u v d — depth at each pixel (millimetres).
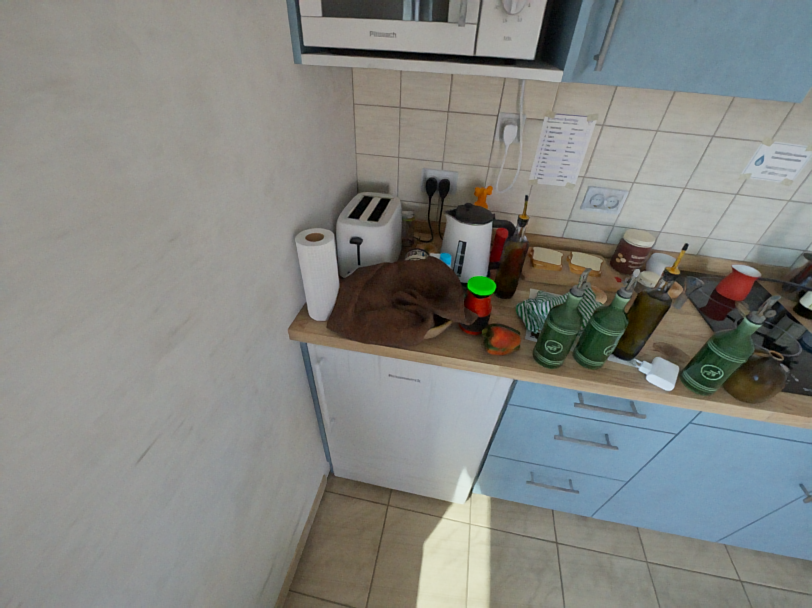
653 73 648
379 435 1128
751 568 1235
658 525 1209
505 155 1051
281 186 733
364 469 1311
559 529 1323
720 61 618
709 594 1172
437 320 893
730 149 958
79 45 322
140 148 403
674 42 615
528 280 1074
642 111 946
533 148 1059
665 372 769
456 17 611
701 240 1130
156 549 524
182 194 476
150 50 394
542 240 1223
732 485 981
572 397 877
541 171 1095
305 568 1195
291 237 813
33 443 335
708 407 754
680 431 883
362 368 924
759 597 1167
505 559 1240
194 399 563
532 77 642
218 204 550
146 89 398
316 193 914
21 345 314
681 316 971
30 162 300
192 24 446
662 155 1002
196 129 482
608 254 1207
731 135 938
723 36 596
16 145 288
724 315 973
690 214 1087
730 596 1169
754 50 599
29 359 322
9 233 293
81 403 378
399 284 904
